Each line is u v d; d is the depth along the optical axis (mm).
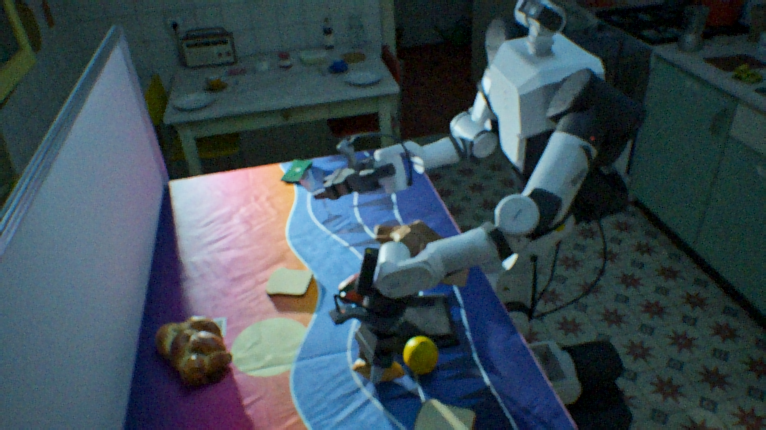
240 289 1546
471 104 4462
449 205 3309
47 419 887
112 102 1570
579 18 3327
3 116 2191
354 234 1724
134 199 1620
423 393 1229
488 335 1356
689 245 2794
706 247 2581
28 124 2394
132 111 1775
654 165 2860
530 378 1245
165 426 1197
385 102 2888
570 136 1085
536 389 1220
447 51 5525
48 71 2693
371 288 1164
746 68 2306
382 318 1139
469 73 5011
